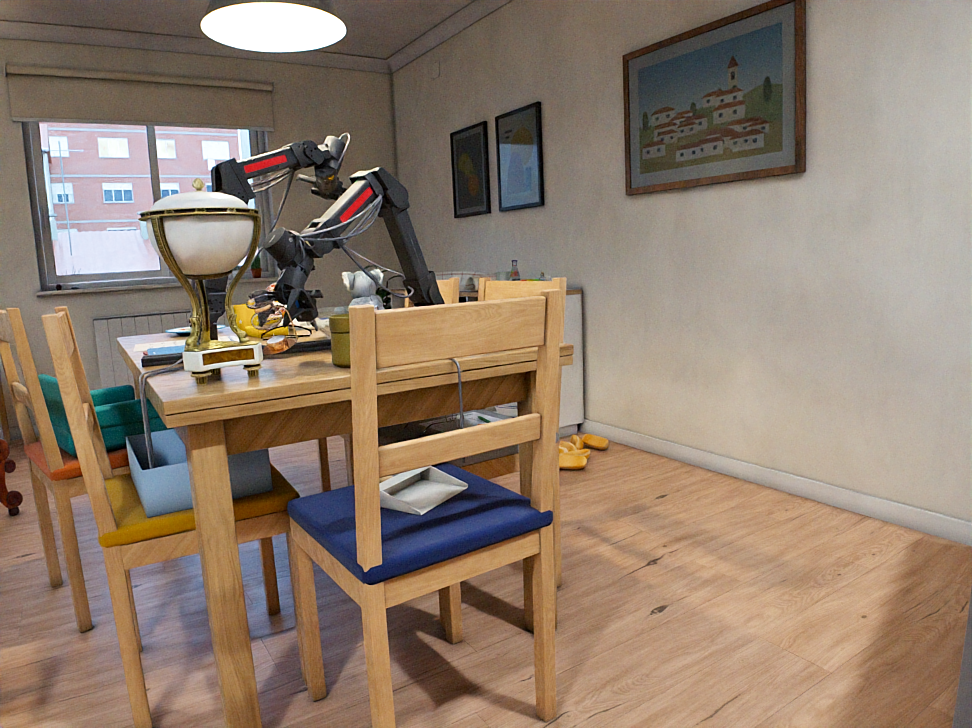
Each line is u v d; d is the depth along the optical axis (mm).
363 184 1541
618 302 3228
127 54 4008
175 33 4050
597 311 3365
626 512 2433
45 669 1562
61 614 1829
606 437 3407
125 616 1270
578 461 2922
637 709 1362
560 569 1901
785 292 2459
